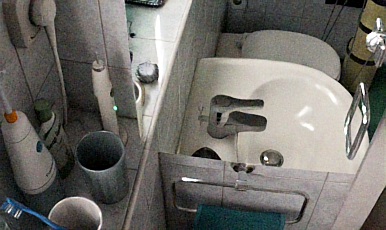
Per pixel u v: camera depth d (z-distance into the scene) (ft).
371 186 2.872
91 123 2.517
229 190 3.057
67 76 2.397
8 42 1.768
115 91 2.454
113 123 2.302
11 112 1.585
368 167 2.731
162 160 2.863
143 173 2.391
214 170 2.903
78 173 2.260
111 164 2.255
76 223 1.919
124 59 2.294
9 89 1.812
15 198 1.906
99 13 2.109
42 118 1.953
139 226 2.372
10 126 1.594
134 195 2.227
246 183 2.703
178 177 2.708
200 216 2.941
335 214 3.229
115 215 2.122
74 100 2.526
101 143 2.143
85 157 2.104
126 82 2.402
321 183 2.956
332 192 3.027
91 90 2.460
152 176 2.666
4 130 1.587
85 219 1.924
